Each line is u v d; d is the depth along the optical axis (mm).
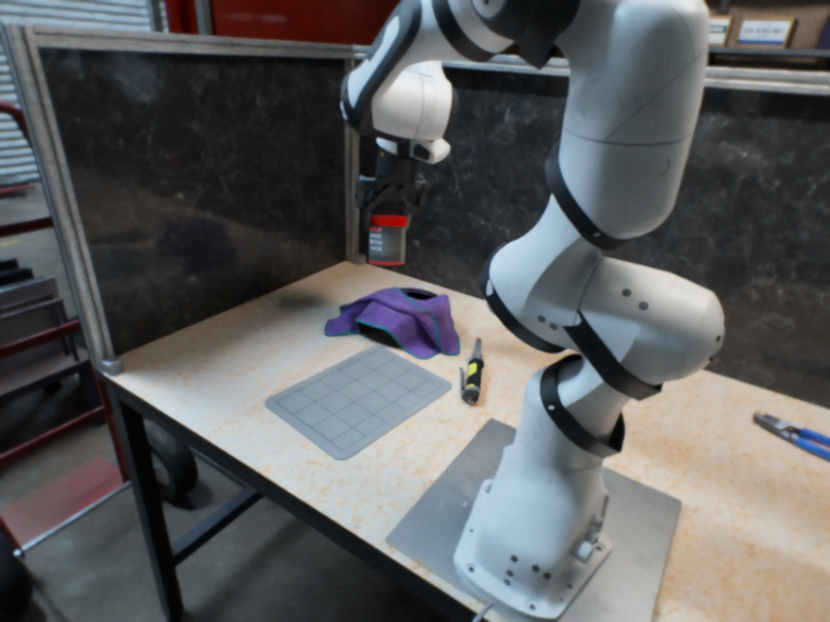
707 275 1058
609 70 413
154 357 1053
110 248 973
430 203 1366
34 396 2139
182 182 1054
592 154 447
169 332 1132
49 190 853
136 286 1038
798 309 993
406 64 669
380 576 1500
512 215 1249
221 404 931
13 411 2051
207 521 1374
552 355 1148
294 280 1413
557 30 419
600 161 445
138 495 1153
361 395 973
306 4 1445
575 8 417
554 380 598
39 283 1743
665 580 667
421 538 688
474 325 1253
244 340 1131
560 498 624
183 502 1698
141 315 1065
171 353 1069
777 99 903
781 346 1030
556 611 601
